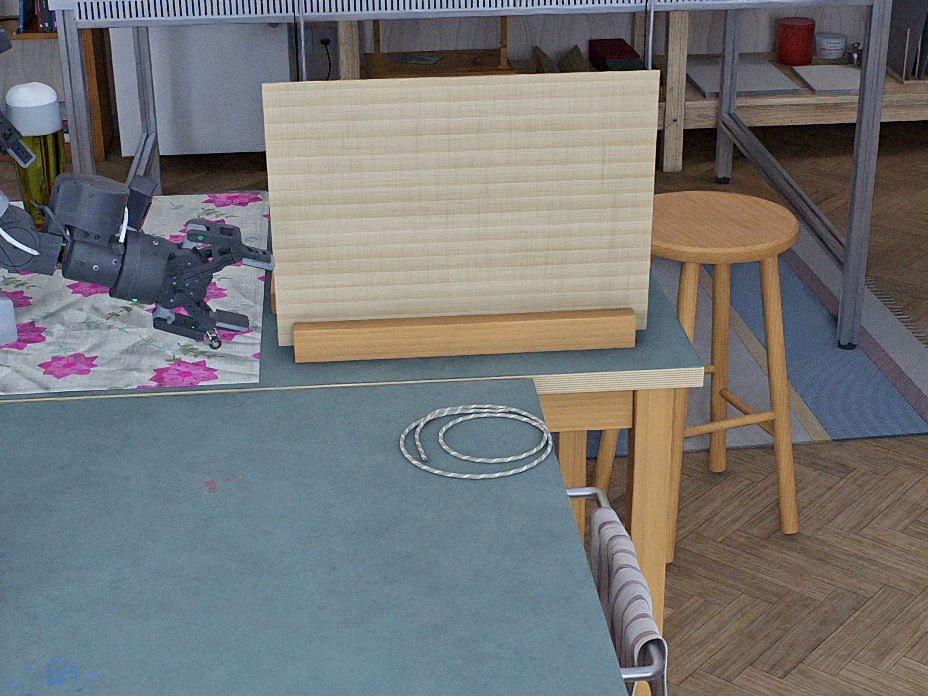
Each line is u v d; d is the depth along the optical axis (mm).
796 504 2939
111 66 5293
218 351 1902
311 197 1811
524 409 1754
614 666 1319
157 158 4665
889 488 3132
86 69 5000
